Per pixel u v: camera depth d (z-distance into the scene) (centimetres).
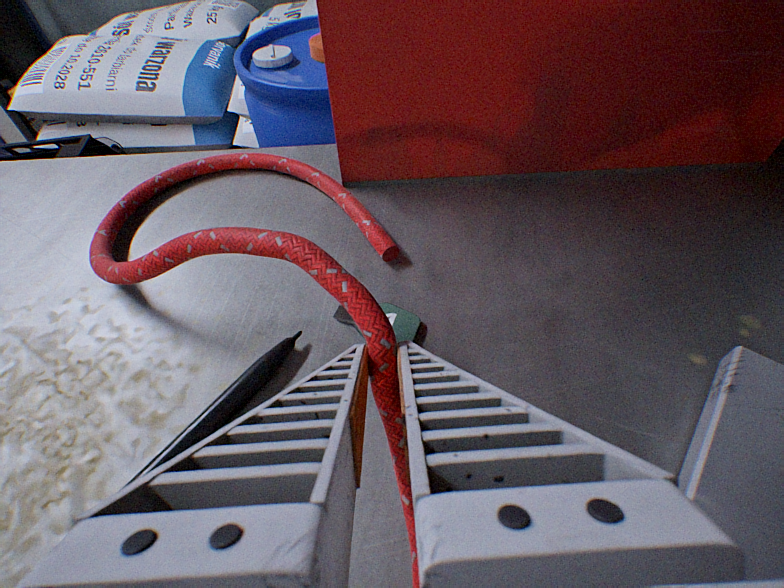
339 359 14.1
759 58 22.4
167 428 17.3
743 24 21.1
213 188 28.7
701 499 13.4
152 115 117.1
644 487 6.0
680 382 17.7
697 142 26.1
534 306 20.7
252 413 10.0
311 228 25.4
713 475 13.9
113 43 125.6
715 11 20.6
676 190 26.3
